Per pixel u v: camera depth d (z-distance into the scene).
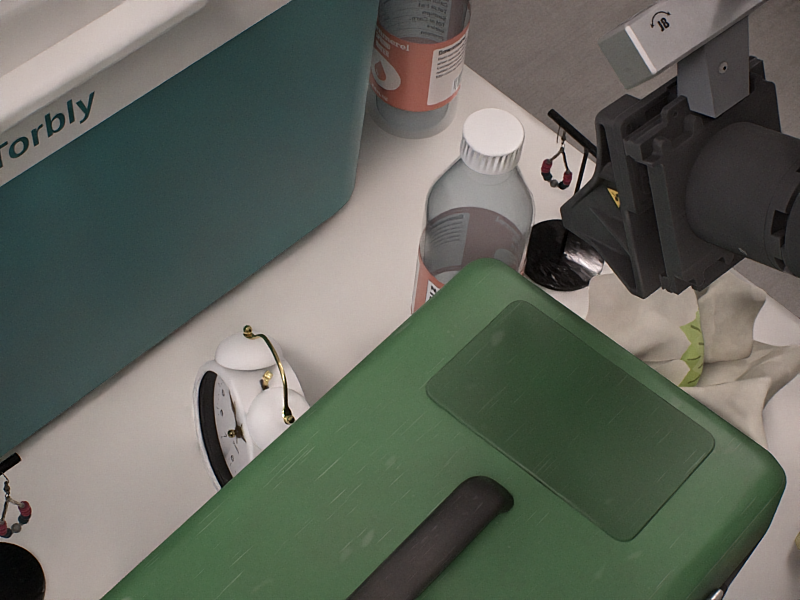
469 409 0.822
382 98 1.133
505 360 0.840
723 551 0.794
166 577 0.762
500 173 0.899
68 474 0.991
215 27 0.837
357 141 1.054
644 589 0.774
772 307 1.095
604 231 0.809
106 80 0.798
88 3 0.748
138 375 1.034
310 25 0.910
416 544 0.759
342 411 0.819
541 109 2.174
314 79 0.954
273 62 0.907
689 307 1.003
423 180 1.138
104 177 0.858
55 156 0.812
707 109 0.714
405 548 0.758
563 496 0.797
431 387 0.828
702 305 1.025
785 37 2.279
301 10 0.893
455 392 0.827
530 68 2.215
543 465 0.806
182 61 0.835
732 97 0.716
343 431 0.812
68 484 0.987
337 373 1.044
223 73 0.876
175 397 1.026
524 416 0.821
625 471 0.807
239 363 0.925
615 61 0.689
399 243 1.106
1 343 0.891
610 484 0.802
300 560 0.771
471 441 0.814
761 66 0.745
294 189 1.027
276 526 0.780
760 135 0.723
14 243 0.836
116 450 1.002
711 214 0.725
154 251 0.948
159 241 0.945
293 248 1.098
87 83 0.788
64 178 0.831
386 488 0.796
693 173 0.729
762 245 0.708
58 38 0.748
